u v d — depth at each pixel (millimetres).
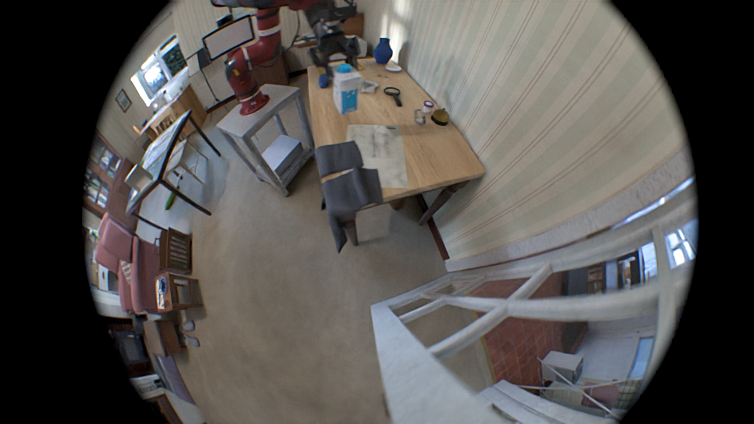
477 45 389
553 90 252
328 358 882
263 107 689
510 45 282
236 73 407
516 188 526
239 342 771
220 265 958
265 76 1481
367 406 755
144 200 829
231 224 1096
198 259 914
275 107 705
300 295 1019
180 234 797
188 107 1016
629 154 109
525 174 470
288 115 1603
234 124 629
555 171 355
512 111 422
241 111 650
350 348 935
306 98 1748
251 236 1098
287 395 683
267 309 934
